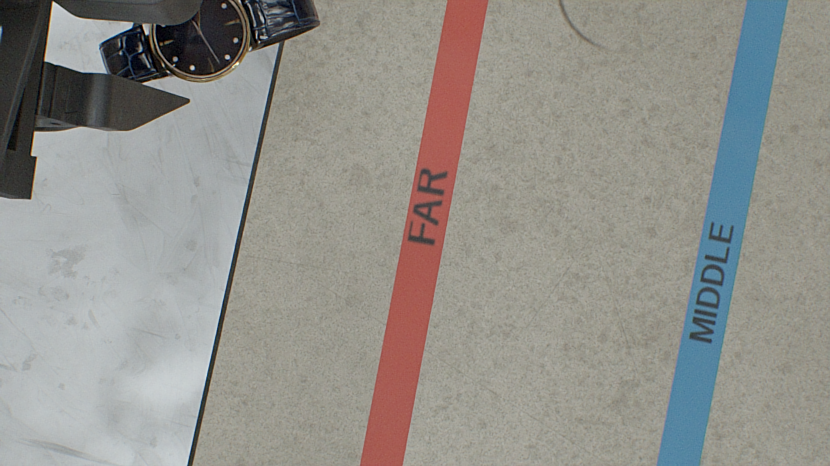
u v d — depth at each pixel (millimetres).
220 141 959
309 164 836
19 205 952
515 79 844
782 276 830
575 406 819
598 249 831
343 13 848
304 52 845
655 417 819
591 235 832
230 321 824
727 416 819
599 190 836
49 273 947
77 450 932
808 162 839
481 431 817
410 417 818
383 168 836
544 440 817
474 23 848
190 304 945
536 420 818
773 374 823
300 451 815
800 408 820
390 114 840
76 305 944
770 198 836
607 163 838
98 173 956
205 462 813
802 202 836
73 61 965
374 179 835
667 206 835
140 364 940
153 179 955
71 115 626
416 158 837
